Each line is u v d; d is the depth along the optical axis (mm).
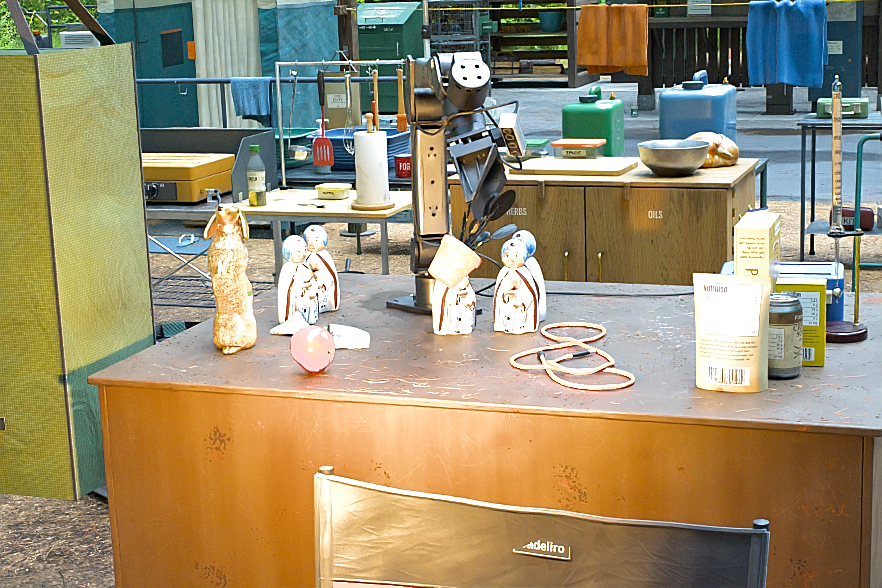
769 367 2392
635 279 4787
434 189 2846
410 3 16391
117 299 2819
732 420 2210
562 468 2326
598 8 8542
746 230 2481
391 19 16079
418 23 16357
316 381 2482
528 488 2351
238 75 9216
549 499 2344
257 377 2519
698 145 4873
